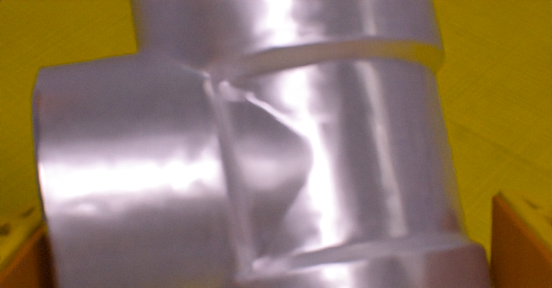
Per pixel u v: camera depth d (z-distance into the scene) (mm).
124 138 147
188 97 150
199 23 154
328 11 151
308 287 143
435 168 157
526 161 457
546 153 459
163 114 148
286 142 149
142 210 144
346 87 151
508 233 154
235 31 151
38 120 149
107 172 145
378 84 153
